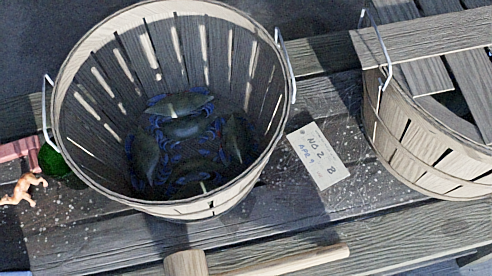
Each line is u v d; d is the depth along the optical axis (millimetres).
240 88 912
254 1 1792
